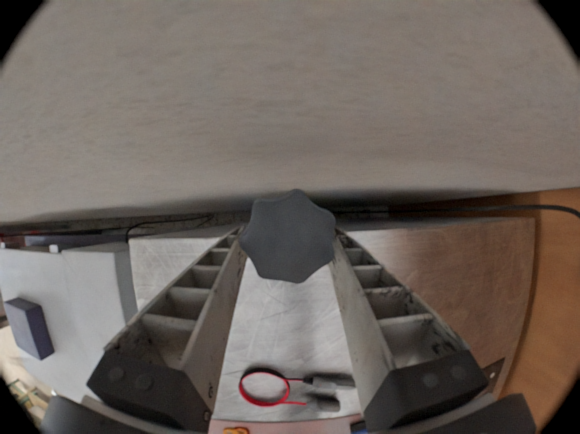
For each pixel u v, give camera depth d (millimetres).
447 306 308
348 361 304
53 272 376
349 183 292
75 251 347
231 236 118
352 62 50
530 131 72
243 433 293
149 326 59
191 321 59
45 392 1201
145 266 293
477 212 589
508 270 313
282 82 61
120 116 65
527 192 384
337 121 92
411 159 157
